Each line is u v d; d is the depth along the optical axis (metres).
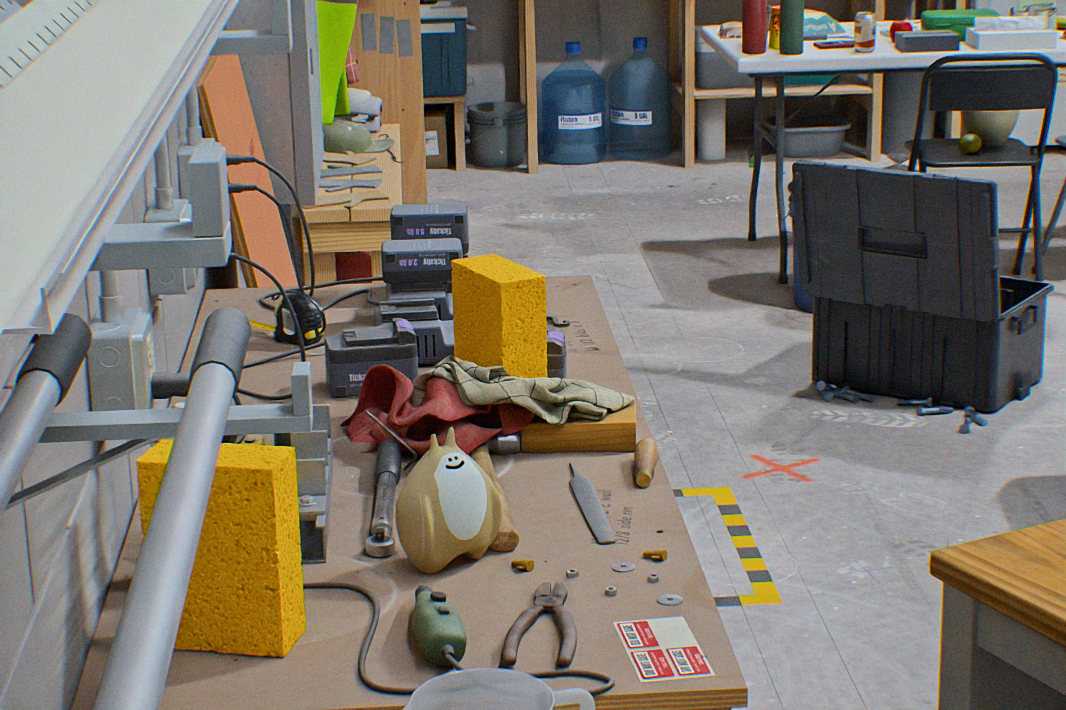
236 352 1.460
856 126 8.936
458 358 2.514
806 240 5.393
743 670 3.892
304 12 3.818
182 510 1.154
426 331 2.810
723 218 7.494
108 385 2.052
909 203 5.173
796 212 5.361
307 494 2.221
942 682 2.135
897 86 8.408
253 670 1.915
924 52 6.360
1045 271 6.675
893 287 5.309
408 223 3.112
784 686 3.824
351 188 6.061
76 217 0.817
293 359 2.872
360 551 2.190
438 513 2.087
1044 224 7.300
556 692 1.713
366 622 2.014
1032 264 6.765
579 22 8.720
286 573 1.933
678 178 8.180
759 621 4.104
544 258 6.979
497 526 2.143
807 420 5.289
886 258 5.282
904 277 5.277
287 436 2.460
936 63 6.004
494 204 7.797
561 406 2.470
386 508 2.253
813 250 5.400
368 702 1.847
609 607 2.036
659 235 7.262
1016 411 5.323
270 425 1.401
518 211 7.674
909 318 5.357
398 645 1.961
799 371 5.693
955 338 5.309
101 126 0.958
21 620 1.658
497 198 7.897
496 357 2.547
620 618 2.010
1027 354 5.436
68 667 1.869
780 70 6.318
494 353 2.553
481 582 2.103
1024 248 6.559
